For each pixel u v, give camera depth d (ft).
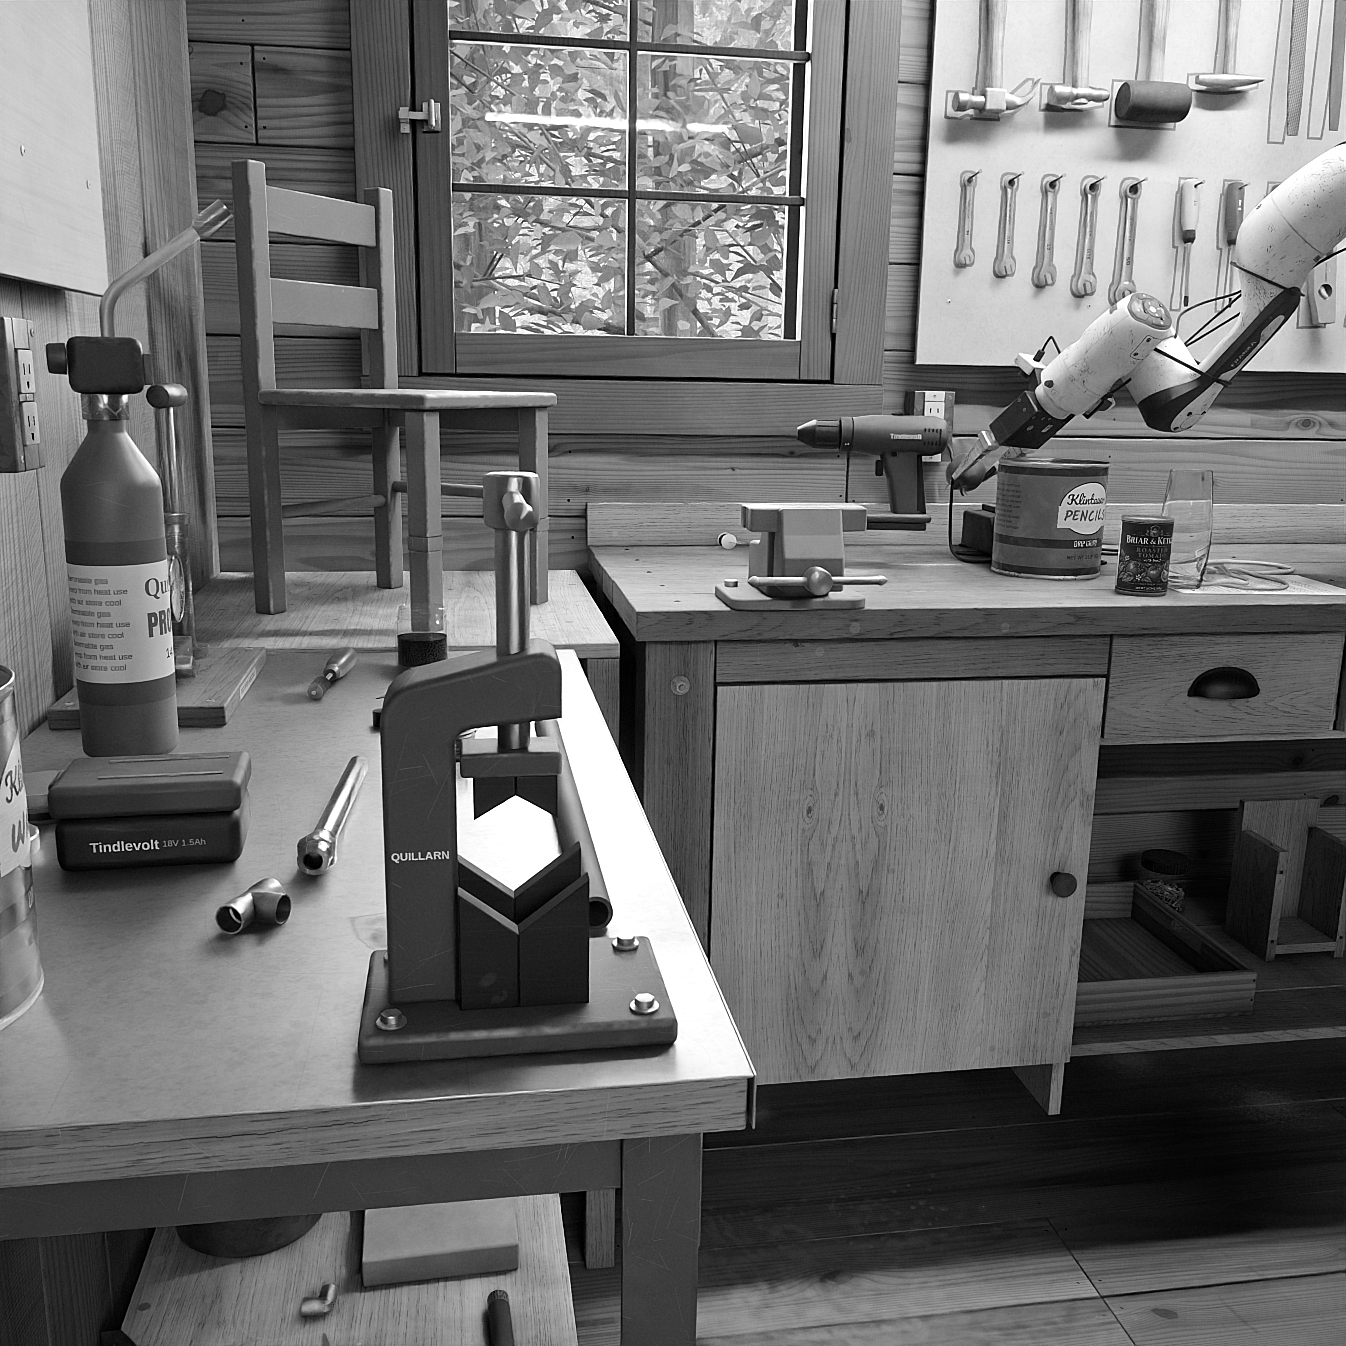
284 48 6.288
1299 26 6.857
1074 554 6.082
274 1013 2.131
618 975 2.185
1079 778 5.694
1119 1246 5.974
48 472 3.954
